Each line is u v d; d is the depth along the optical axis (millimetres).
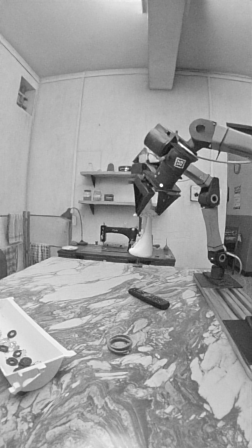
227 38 1210
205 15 1029
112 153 1877
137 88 1795
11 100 1534
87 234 1964
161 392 308
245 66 1501
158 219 1873
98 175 1801
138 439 212
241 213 3604
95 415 252
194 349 439
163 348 448
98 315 607
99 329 526
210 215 788
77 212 1960
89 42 1401
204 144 454
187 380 336
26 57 1520
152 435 218
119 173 1707
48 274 965
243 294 687
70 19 1127
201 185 795
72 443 198
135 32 1281
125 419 248
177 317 608
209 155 1770
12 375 255
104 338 484
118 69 1799
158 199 590
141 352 432
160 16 896
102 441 206
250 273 3243
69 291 781
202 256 1848
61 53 1524
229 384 312
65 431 216
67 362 378
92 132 1884
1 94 1390
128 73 1779
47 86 1902
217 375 342
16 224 1738
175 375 352
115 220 1921
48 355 356
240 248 3565
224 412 249
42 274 956
